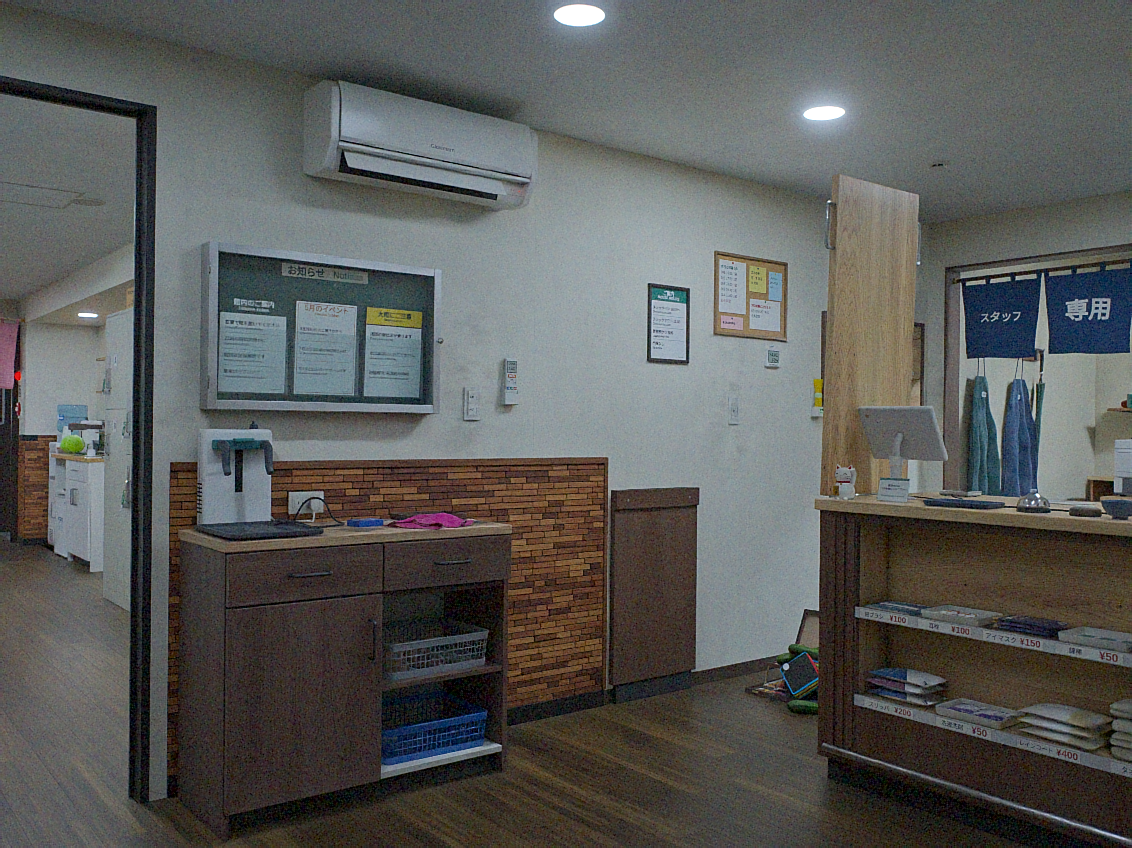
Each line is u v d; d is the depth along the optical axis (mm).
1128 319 4687
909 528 3120
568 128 3780
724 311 4437
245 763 2675
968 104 3448
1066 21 2742
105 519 6315
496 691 3245
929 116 3585
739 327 4499
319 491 3245
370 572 2901
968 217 5257
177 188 2977
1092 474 6654
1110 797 2477
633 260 4106
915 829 2790
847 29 2816
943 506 2864
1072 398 6473
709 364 4385
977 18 2730
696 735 3631
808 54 3008
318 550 2801
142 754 2920
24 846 2611
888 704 2975
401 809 2898
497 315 3691
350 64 3133
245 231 3105
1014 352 5117
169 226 2963
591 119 3666
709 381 4386
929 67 3103
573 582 3915
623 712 3916
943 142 3905
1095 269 6665
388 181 3262
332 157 3092
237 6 2705
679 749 3470
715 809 2924
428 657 3153
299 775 2770
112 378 6211
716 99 3428
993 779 2718
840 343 3221
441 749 3118
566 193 3888
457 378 3586
